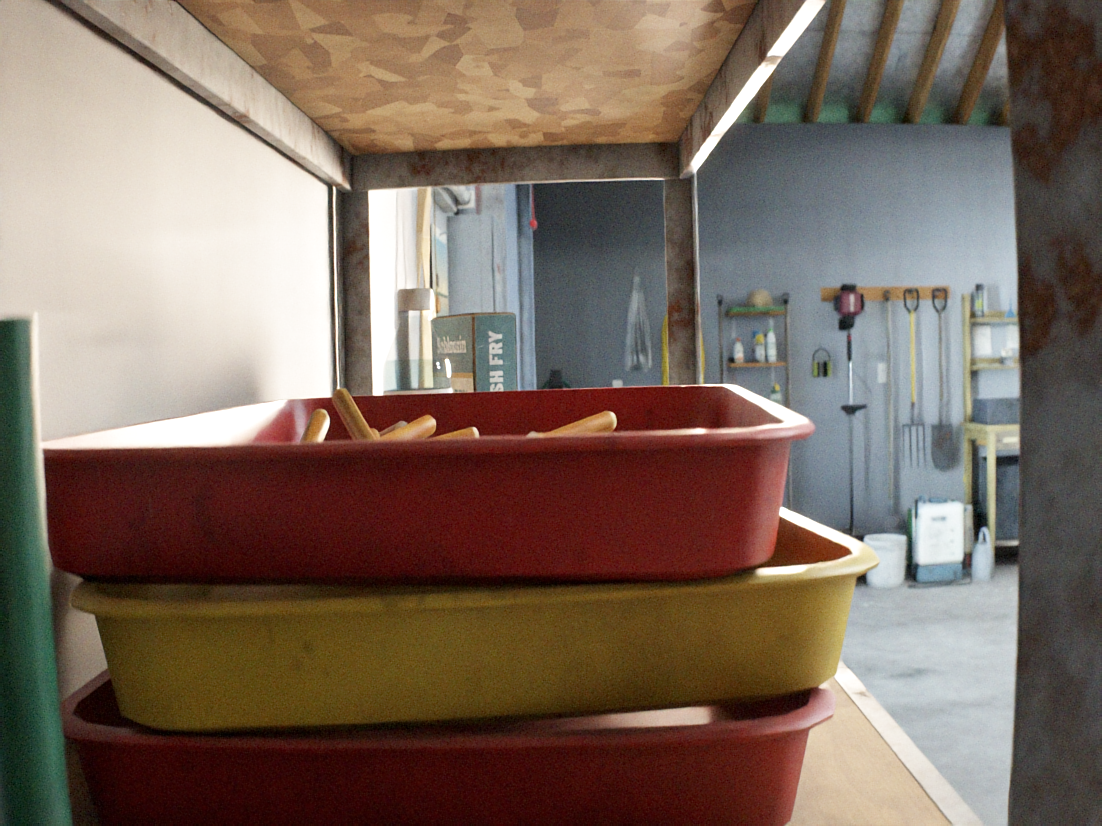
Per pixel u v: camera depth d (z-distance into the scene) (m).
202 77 0.817
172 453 0.401
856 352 8.569
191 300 0.870
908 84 8.401
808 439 8.598
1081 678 0.319
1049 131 0.312
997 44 7.688
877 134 8.500
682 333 1.460
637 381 8.588
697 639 0.423
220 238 0.950
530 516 0.404
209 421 0.643
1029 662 0.319
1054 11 0.311
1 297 0.547
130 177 0.736
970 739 4.678
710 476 0.397
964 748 4.580
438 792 0.419
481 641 0.413
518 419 0.800
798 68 8.269
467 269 2.929
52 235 0.611
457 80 1.056
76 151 0.644
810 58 8.173
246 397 1.027
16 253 0.565
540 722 0.576
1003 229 8.522
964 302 8.474
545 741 0.407
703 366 8.500
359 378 1.465
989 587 7.525
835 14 7.570
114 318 0.708
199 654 0.402
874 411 8.586
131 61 0.733
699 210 8.534
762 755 0.418
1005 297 8.543
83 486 0.414
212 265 0.927
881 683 5.591
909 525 8.162
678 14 0.857
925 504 7.805
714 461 0.396
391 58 0.960
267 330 1.108
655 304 8.565
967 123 8.790
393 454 0.395
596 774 0.418
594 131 1.347
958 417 8.583
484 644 0.414
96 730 0.413
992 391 8.573
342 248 1.455
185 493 0.412
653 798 0.419
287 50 0.908
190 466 0.410
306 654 0.407
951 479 8.603
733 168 8.520
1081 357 0.315
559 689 0.420
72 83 0.635
